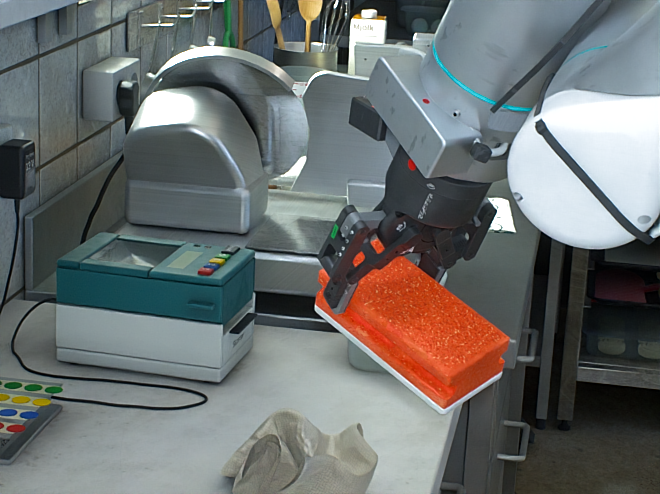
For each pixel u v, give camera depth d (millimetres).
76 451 1569
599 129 912
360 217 1164
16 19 1245
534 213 960
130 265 1756
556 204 950
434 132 1071
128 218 2106
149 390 1737
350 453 1471
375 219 1172
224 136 2045
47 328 1919
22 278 2056
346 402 1730
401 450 1610
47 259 2103
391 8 4383
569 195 943
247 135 2103
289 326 2008
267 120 2131
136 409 1682
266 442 1442
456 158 1083
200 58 2072
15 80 1964
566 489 3681
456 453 2076
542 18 1023
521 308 2083
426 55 1108
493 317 2041
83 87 2219
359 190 2165
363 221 1162
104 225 2339
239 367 1820
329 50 3101
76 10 2167
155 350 1763
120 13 2365
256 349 1881
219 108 2066
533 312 4314
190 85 2117
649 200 924
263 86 2097
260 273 2027
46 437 1599
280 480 1439
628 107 905
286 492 1413
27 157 1805
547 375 3982
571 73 967
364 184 2159
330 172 2170
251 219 2091
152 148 2052
